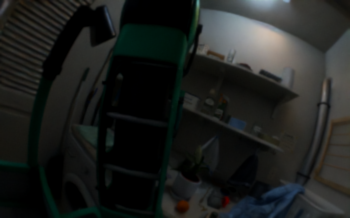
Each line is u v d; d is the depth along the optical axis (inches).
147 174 5.02
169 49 4.85
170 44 4.87
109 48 37.64
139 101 5.15
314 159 24.51
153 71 5.31
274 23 40.11
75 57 28.05
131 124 5.09
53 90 25.02
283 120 35.18
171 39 4.88
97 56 34.87
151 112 5.35
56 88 25.77
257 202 21.50
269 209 16.02
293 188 17.03
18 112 12.84
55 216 4.14
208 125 43.21
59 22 15.61
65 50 7.20
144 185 5.25
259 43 42.88
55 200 23.86
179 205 17.15
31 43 11.95
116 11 32.34
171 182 26.87
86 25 8.57
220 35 48.75
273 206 16.31
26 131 15.03
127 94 5.22
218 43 48.26
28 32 10.37
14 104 11.55
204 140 42.54
